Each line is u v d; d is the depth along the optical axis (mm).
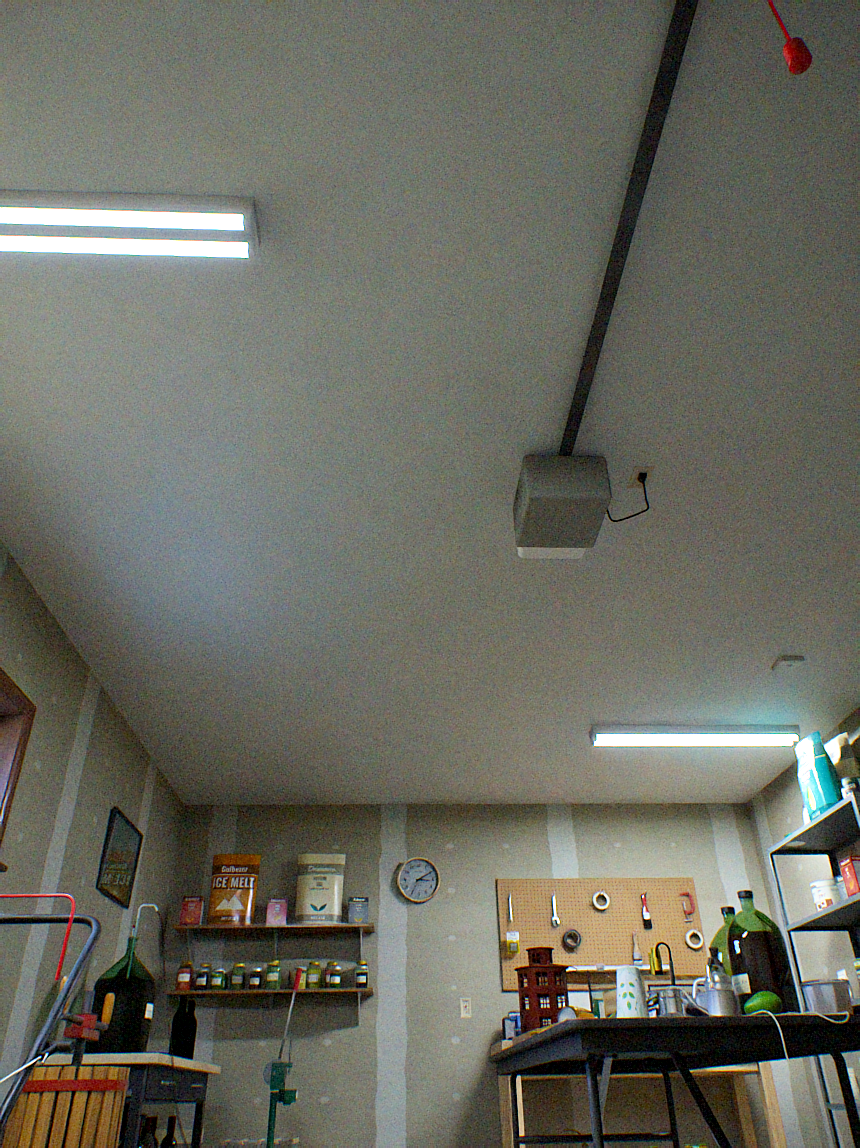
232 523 3115
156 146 1889
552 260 2164
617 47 1728
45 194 1963
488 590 3556
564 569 3426
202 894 5681
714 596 3632
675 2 1659
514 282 2220
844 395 2600
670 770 5554
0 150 1890
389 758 5267
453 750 5167
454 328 2348
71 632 3805
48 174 1941
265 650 3989
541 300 2271
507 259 2159
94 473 2856
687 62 1755
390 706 4577
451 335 2369
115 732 4506
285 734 4896
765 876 5863
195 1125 4479
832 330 2378
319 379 2504
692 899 5766
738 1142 5053
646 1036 1886
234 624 3768
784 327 2366
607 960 5549
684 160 1939
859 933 4663
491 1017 5357
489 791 5864
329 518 3099
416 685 4353
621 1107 5123
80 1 1639
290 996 5365
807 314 2328
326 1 1646
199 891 5690
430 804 6087
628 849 5976
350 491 2965
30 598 3441
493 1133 5022
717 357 2458
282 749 5102
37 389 2519
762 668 4252
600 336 2331
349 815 6017
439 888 5772
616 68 1763
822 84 1798
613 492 2996
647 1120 5093
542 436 2737
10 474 2853
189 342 2374
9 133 1858
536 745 5119
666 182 1985
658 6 1664
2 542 3192
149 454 2778
